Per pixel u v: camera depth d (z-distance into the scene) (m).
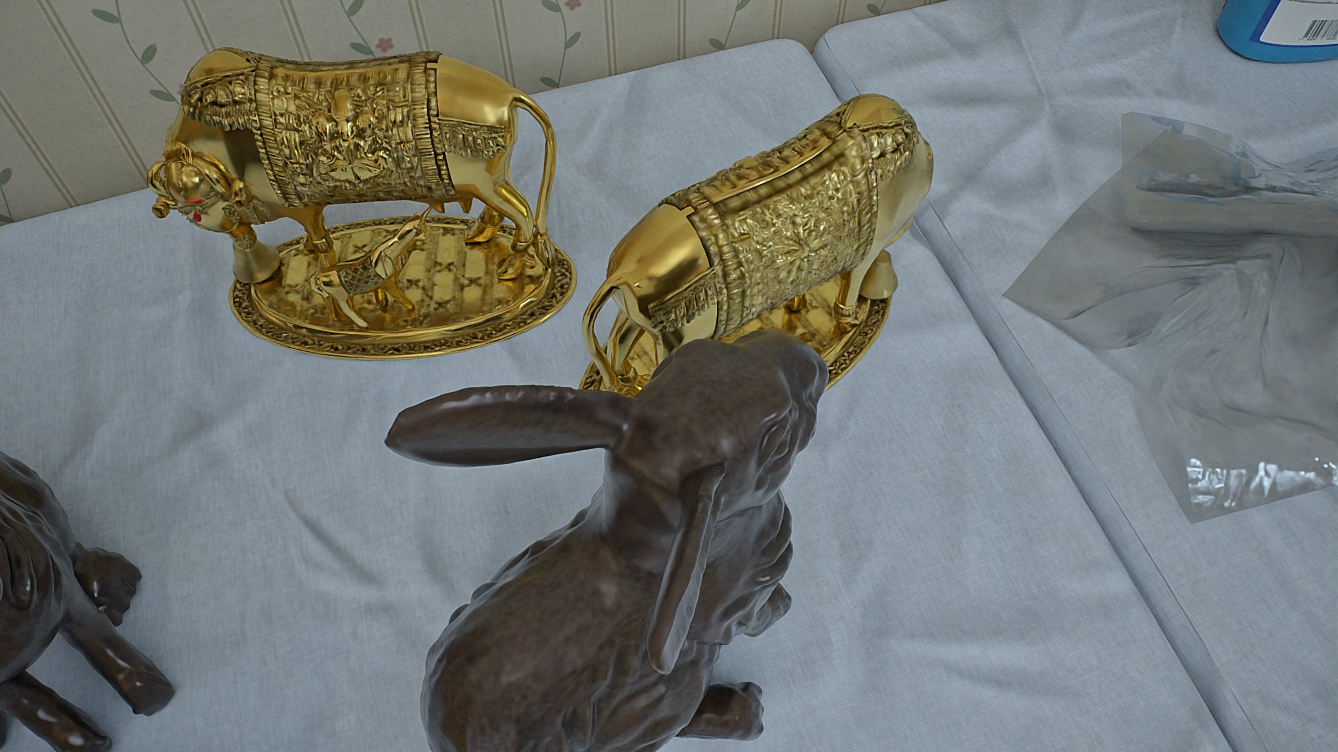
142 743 0.448
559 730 0.351
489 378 0.552
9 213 0.693
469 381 0.551
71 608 0.406
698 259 0.420
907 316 0.576
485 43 0.715
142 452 0.529
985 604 0.483
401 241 0.526
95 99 0.647
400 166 0.484
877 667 0.467
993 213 0.615
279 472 0.522
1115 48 0.701
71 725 0.427
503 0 0.691
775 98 0.669
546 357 0.560
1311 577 0.490
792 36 0.804
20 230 0.611
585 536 0.358
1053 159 0.640
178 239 0.608
